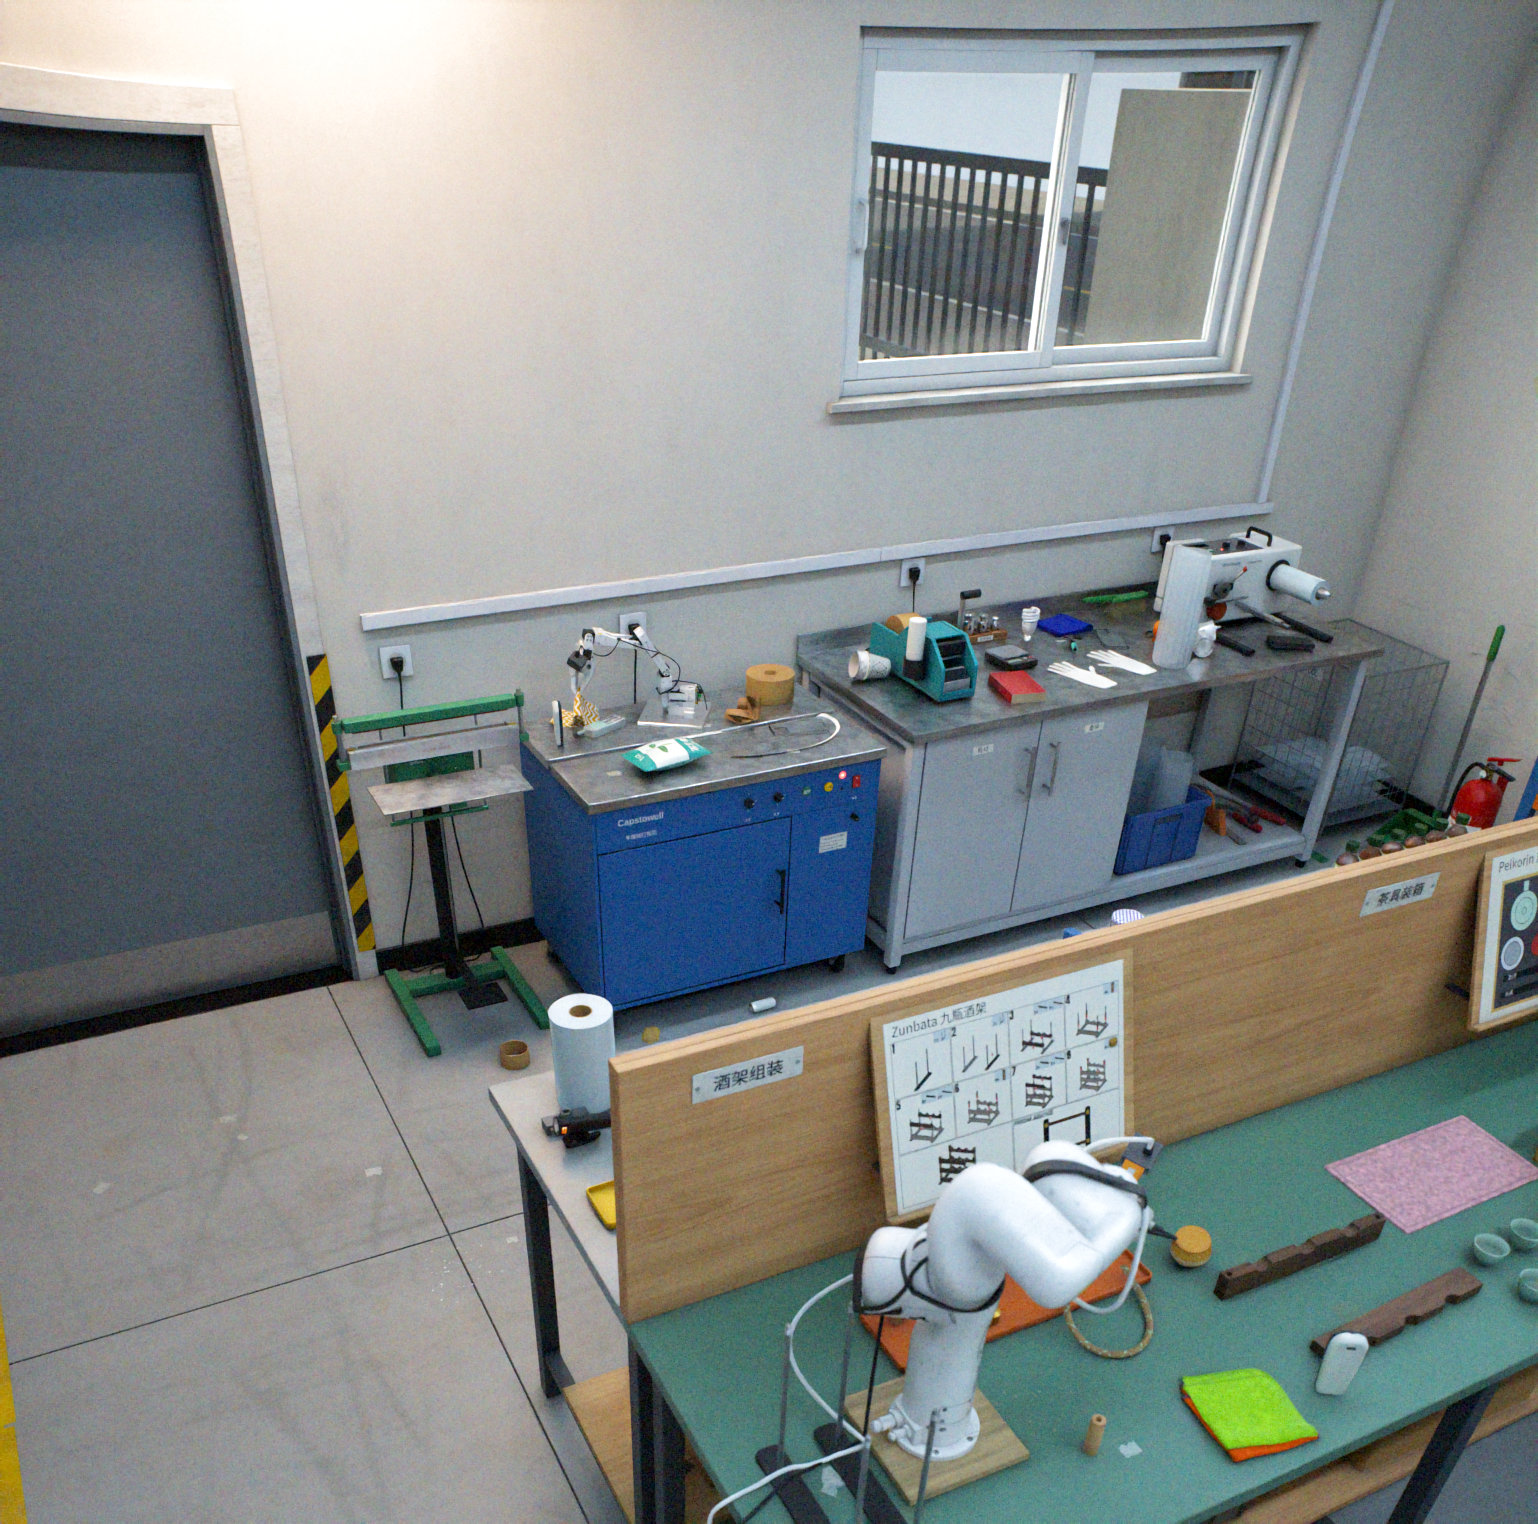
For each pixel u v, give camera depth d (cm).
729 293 360.8
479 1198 349.5
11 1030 398.5
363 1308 318.8
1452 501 479.4
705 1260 205.8
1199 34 381.4
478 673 390.1
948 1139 204.2
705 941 398.1
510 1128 244.7
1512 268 440.8
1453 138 430.6
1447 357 466.5
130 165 298.5
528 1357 307.9
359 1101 380.0
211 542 348.8
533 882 423.3
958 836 415.8
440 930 413.6
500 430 355.7
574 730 391.4
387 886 415.1
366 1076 389.1
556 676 400.9
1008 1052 204.1
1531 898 243.8
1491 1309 212.8
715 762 376.5
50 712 354.7
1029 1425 193.3
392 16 297.0
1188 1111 240.0
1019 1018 203.0
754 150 343.1
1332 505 493.9
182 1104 377.3
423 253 324.5
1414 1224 227.3
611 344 355.4
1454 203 443.8
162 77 286.5
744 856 387.0
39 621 341.4
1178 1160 239.8
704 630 413.4
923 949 437.2
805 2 329.7
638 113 327.2
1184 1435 192.5
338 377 331.9
